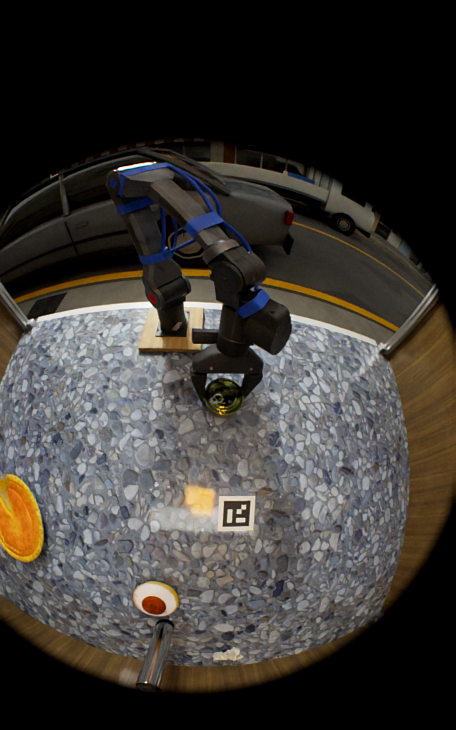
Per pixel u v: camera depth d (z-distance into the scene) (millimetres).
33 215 915
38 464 442
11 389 517
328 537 367
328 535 369
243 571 359
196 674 210
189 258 1663
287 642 262
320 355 519
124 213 234
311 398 478
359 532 359
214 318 560
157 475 433
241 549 377
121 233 1353
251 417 467
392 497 375
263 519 396
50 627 270
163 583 338
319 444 441
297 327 551
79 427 470
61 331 576
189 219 195
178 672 218
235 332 312
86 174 669
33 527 365
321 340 537
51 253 1425
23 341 581
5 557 345
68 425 472
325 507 393
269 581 345
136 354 528
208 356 360
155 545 385
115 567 366
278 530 386
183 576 360
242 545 380
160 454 447
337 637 228
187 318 537
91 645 264
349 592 297
